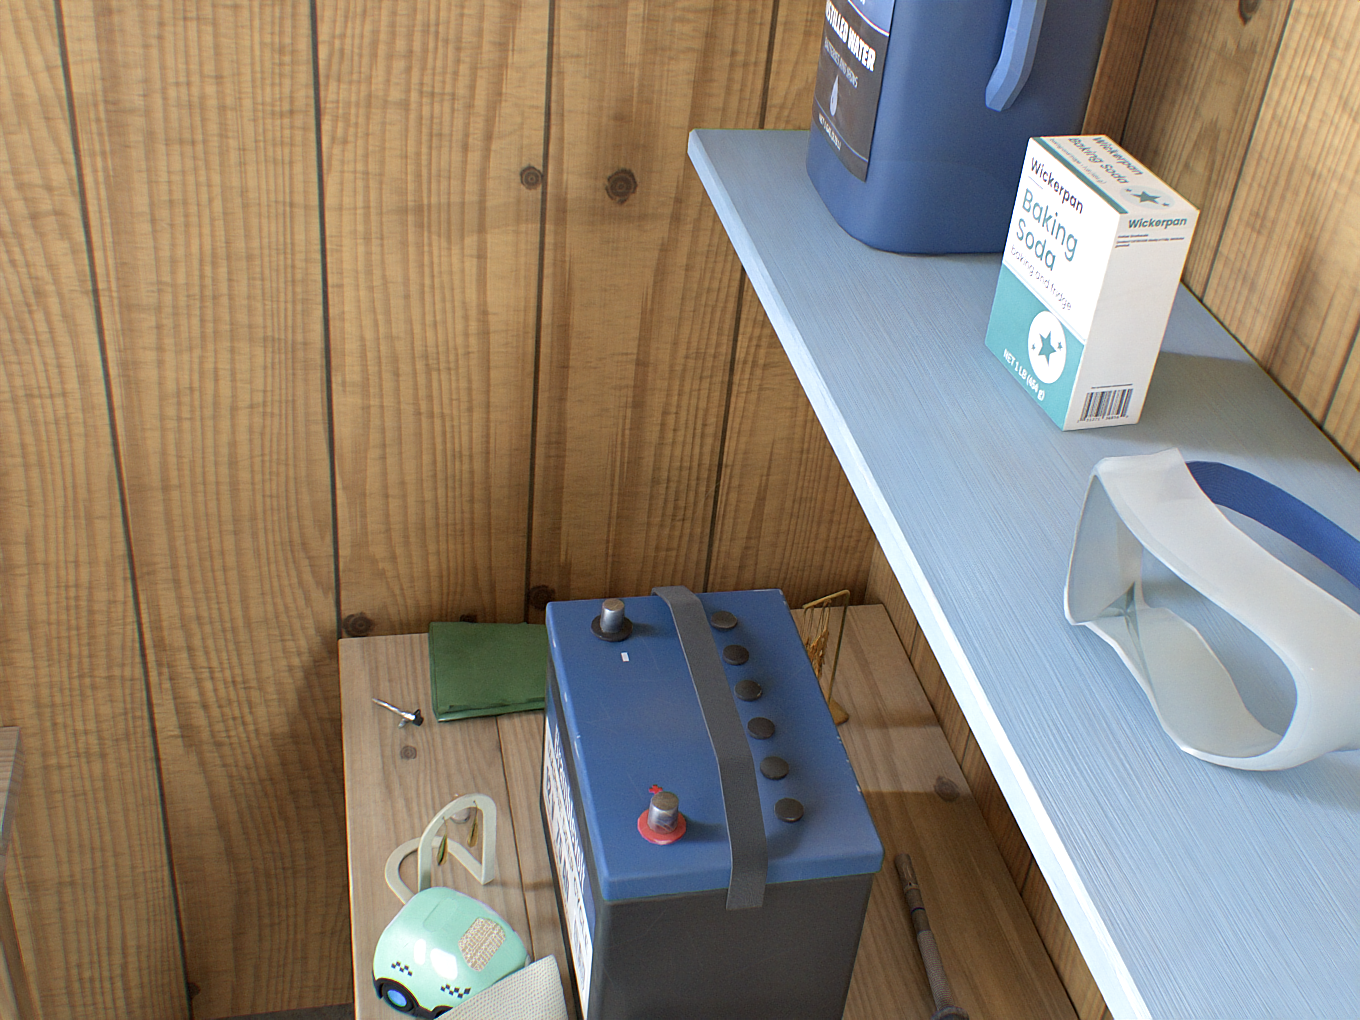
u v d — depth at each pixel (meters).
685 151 1.276
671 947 1.007
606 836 0.982
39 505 1.328
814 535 1.534
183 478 1.344
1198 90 0.955
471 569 1.466
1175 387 0.867
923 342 0.878
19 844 1.532
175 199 1.205
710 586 1.542
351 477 1.380
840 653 1.470
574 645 1.124
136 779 1.519
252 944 1.682
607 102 1.238
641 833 0.985
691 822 0.999
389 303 1.294
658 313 1.356
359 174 1.226
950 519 0.741
